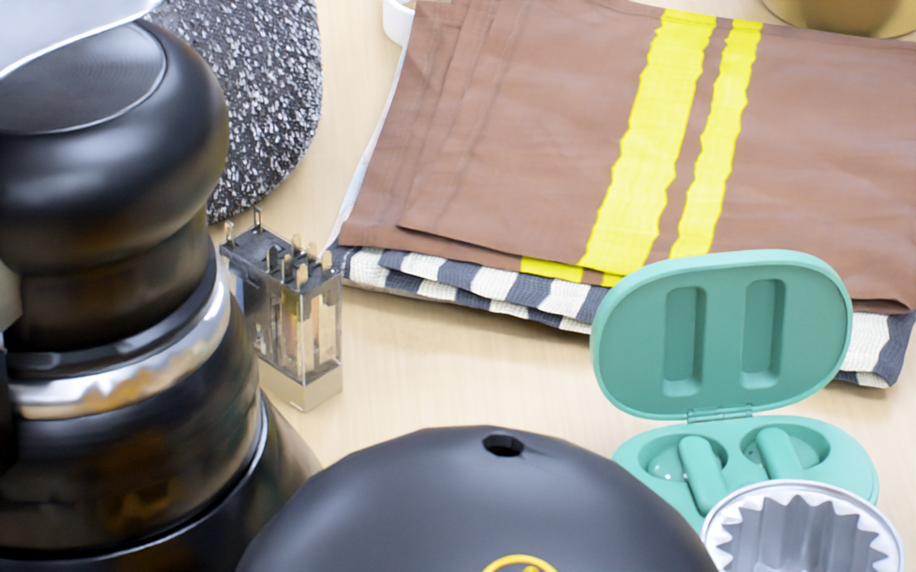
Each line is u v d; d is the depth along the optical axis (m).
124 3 0.405
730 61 0.680
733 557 0.467
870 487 0.515
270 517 0.465
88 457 0.431
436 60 0.678
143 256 0.424
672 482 0.515
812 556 0.476
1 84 0.420
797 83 0.670
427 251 0.592
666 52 0.683
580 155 0.634
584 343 0.585
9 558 0.440
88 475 0.432
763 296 0.527
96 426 0.431
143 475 0.437
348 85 0.685
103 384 0.428
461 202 0.613
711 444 0.529
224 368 0.450
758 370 0.536
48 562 0.439
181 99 0.421
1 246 0.406
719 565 0.452
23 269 0.412
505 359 0.579
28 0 0.406
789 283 0.522
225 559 0.454
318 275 0.546
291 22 0.607
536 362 0.578
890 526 0.461
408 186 0.624
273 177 0.620
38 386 0.426
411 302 0.597
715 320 0.523
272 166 0.614
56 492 0.433
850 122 0.653
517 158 0.632
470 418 0.559
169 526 0.447
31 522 0.436
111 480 0.434
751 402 0.535
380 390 0.567
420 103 0.662
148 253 0.425
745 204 0.617
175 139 0.415
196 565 0.450
